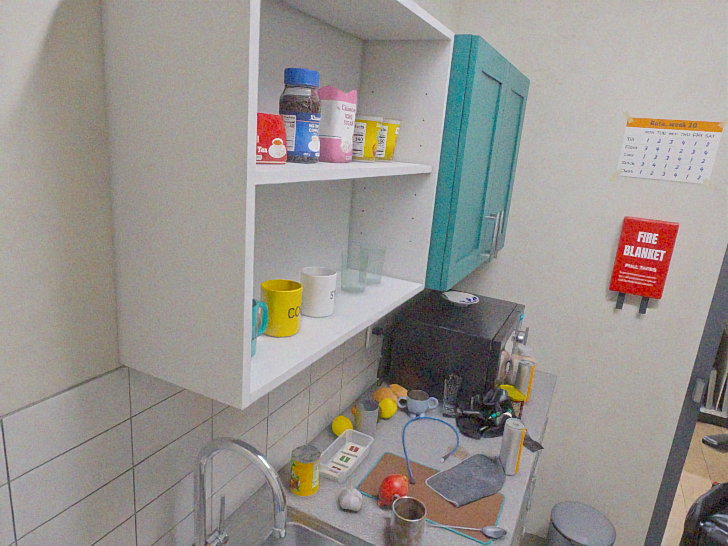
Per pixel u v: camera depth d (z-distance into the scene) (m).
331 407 1.605
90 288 0.762
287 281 0.990
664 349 1.932
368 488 1.335
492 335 1.707
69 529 0.800
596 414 2.095
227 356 0.716
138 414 0.885
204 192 0.674
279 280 0.988
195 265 0.708
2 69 0.601
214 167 0.658
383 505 1.283
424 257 1.366
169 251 0.726
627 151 1.854
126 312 0.797
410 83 1.288
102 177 0.745
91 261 0.755
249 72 0.605
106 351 0.809
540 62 1.927
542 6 1.886
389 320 1.932
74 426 0.773
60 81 0.664
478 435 1.592
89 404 0.790
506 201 1.974
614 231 1.928
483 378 1.714
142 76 0.682
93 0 0.683
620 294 1.942
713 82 1.702
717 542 2.008
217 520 1.160
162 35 0.653
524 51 1.944
